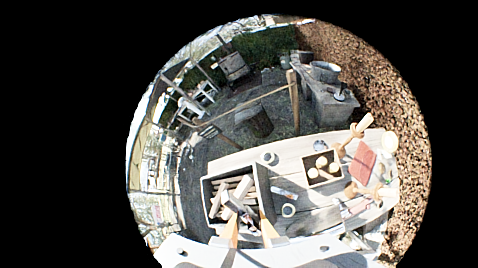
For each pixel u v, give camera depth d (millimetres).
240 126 1510
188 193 1639
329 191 260
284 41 854
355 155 250
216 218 282
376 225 432
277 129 1329
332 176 262
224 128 1615
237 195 222
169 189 2197
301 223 204
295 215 270
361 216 212
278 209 285
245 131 1458
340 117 925
